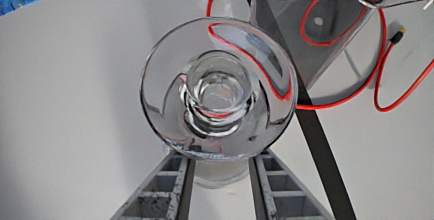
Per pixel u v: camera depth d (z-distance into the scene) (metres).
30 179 0.297
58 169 0.303
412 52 0.372
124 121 0.323
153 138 0.319
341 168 0.319
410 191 0.314
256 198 0.116
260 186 0.109
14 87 0.328
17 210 0.285
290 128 0.330
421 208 0.308
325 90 0.346
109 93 0.332
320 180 0.314
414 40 0.379
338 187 0.312
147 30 0.359
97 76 0.337
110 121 0.322
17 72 0.334
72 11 0.364
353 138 0.330
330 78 0.351
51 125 0.317
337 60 0.359
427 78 0.361
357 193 0.311
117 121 0.322
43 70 0.337
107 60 0.344
